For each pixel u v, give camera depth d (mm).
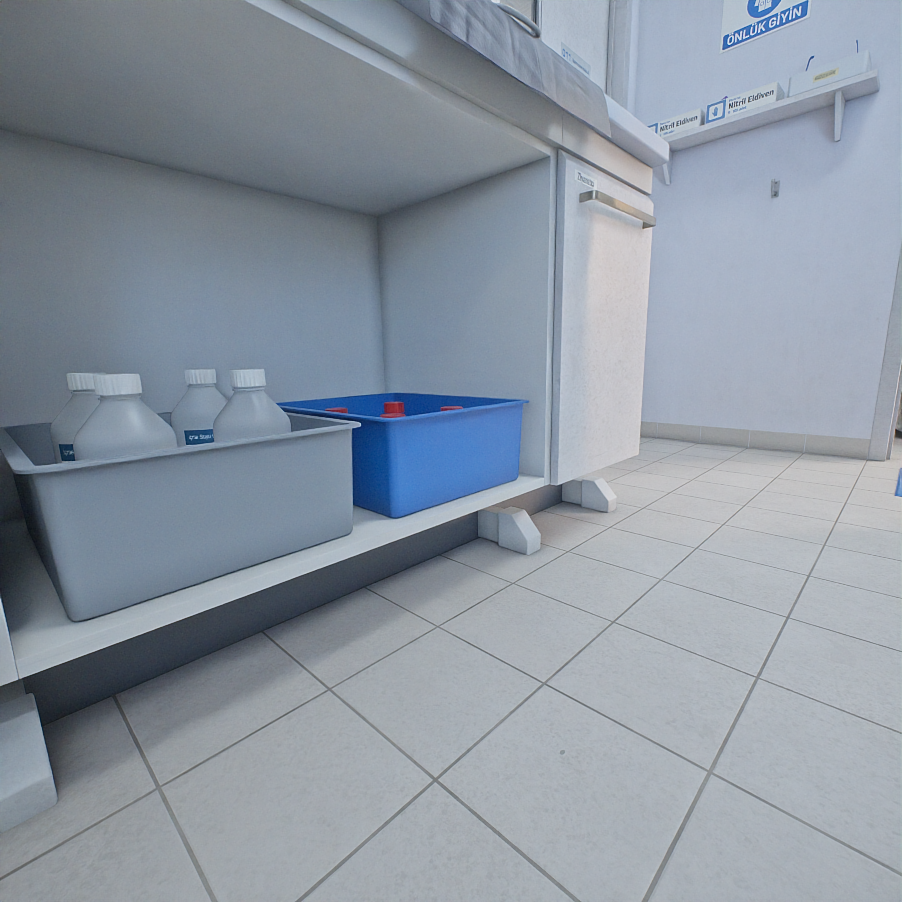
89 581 462
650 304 2308
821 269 1844
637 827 435
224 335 983
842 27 1700
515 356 979
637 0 2117
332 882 395
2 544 675
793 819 440
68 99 641
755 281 1999
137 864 413
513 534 1047
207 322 957
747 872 396
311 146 799
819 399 1912
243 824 446
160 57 557
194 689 632
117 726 570
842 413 1868
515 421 921
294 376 1104
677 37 2056
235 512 554
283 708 594
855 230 1760
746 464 1803
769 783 477
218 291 964
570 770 496
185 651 683
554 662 671
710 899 377
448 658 685
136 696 621
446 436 789
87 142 766
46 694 573
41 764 466
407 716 576
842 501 1345
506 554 1037
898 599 818
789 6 1788
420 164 883
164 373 913
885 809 447
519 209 919
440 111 694
